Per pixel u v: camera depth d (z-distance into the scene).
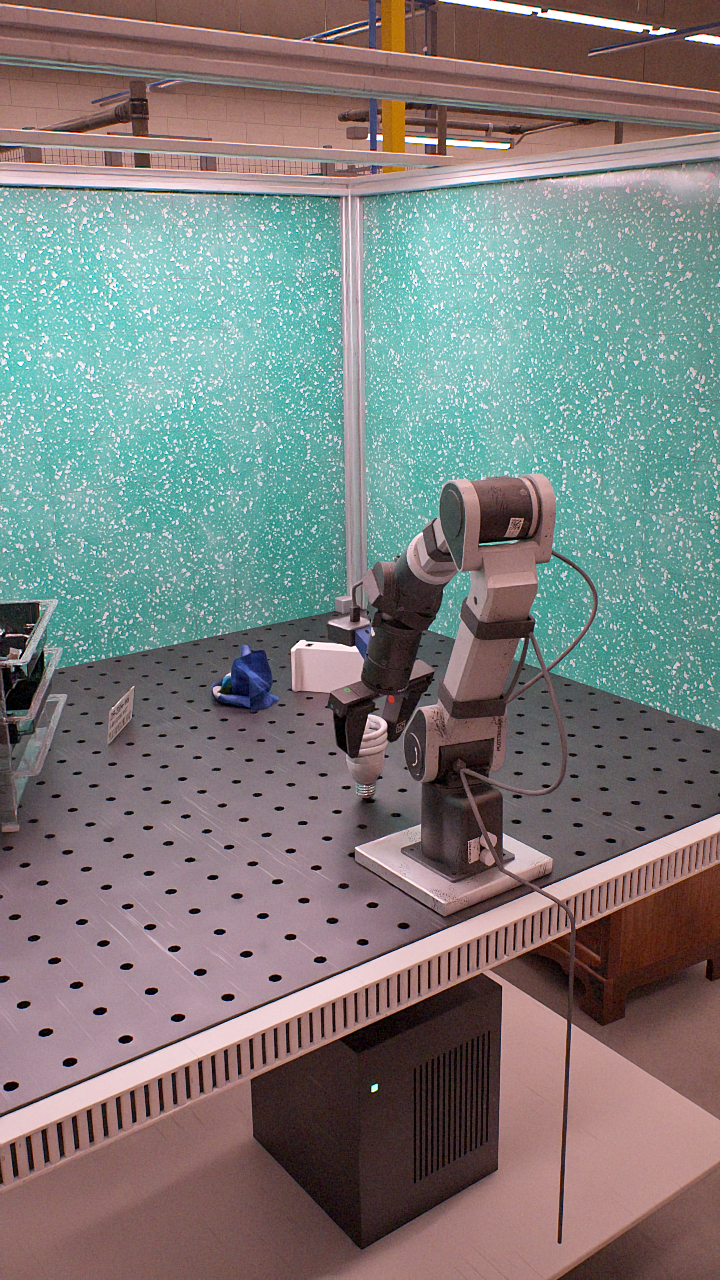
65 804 1.466
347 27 7.140
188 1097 0.999
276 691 1.857
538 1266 1.537
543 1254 1.556
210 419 2.043
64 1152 0.936
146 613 2.056
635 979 2.419
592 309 1.717
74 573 1.959
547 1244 1.572
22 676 1.411
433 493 2.085
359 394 2.187
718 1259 1.832
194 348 1.995
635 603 1.755
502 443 1.920
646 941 2.406
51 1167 0.927
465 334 1.943
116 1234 1.598
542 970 2.599
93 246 1.851
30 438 1.862
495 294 1.870
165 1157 1.737
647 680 1.765
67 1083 0.956
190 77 0.843
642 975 2.427
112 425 1.939
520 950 1.213
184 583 2.088
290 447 2.154
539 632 1.933
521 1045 1.978
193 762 1.589
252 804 1.459
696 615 1.668
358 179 2.043
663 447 1.660
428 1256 1.555
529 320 1.821
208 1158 1.733
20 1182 0.913
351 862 1.311
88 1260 1.556
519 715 1.750
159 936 1.169
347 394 2.189
